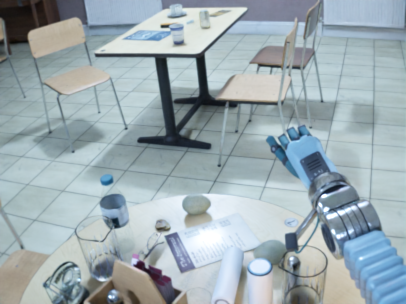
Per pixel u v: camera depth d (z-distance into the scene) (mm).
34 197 2673
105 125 3462
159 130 3300
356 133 2999
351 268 531
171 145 3067
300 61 3028
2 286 1414
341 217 564
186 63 4542
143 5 5466
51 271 1066
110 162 2963
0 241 2317
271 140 715
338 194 602
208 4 5279
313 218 645
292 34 2391
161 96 2879
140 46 2670
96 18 5767
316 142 669
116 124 3458
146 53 2539
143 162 2925
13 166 3034
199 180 2686
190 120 3396
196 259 1066
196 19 3126
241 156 2880
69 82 3103
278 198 2460
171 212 1241
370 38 4818
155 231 1176
